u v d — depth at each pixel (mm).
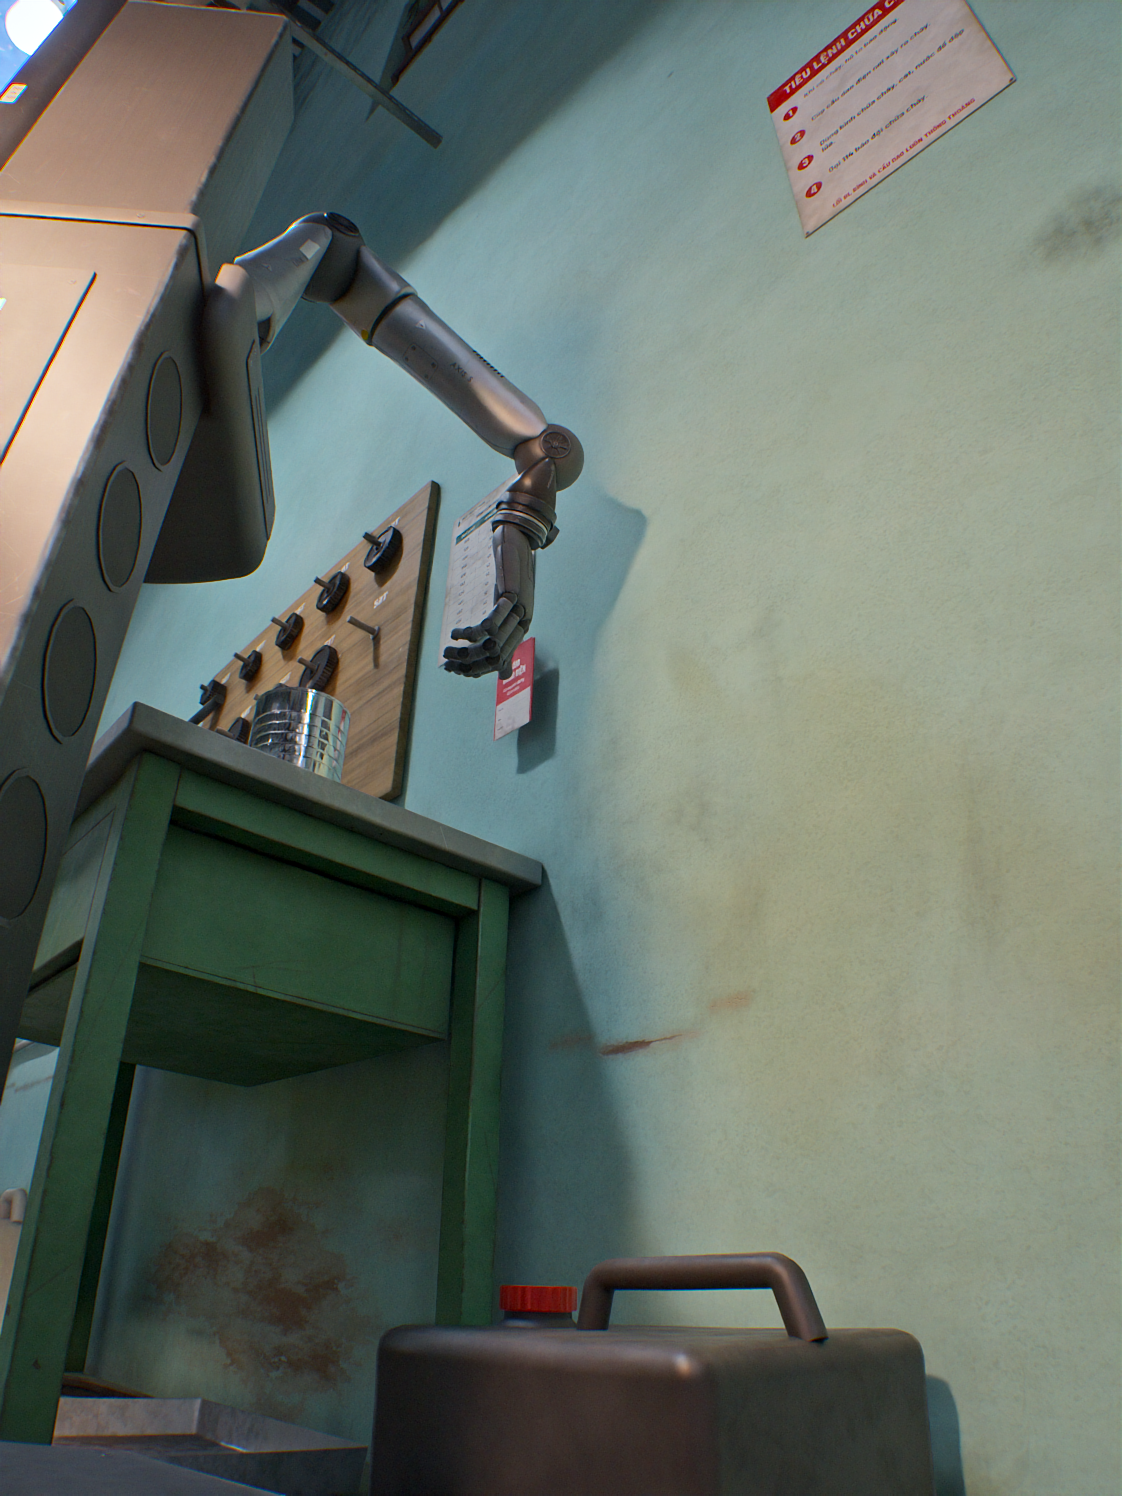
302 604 1966
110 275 500
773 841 881
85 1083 707
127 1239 1595
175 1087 1655
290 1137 1307
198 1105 1560
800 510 1010
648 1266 613
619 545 1234
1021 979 663
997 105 1000
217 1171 1432
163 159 591
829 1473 474
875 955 760
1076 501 764
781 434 1077
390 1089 1174
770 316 1175
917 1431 539
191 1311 1344
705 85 1569
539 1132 960
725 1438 436
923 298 982
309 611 1919
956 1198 637
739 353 1195
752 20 1536
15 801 389
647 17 1911
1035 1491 526
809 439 1039
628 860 1013
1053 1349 553
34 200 551
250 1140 1388
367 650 1637
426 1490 532
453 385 1030
